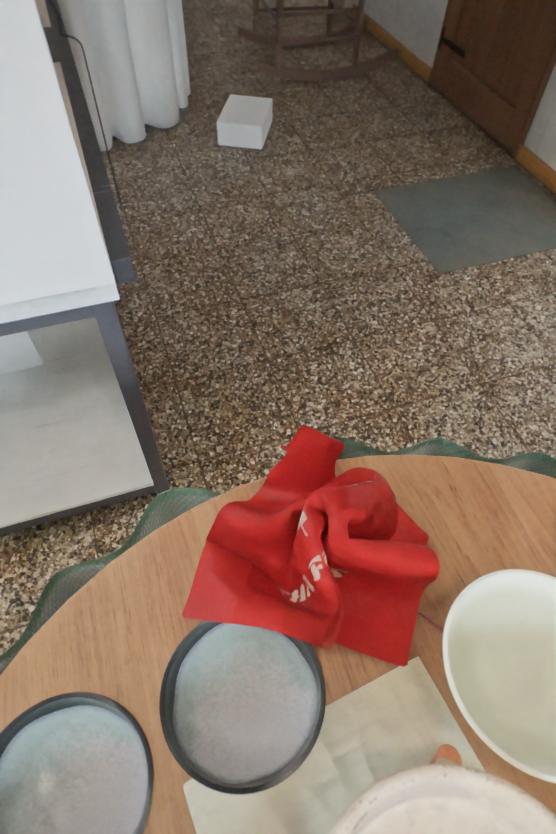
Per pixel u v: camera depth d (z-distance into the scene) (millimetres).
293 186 2324
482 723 408
